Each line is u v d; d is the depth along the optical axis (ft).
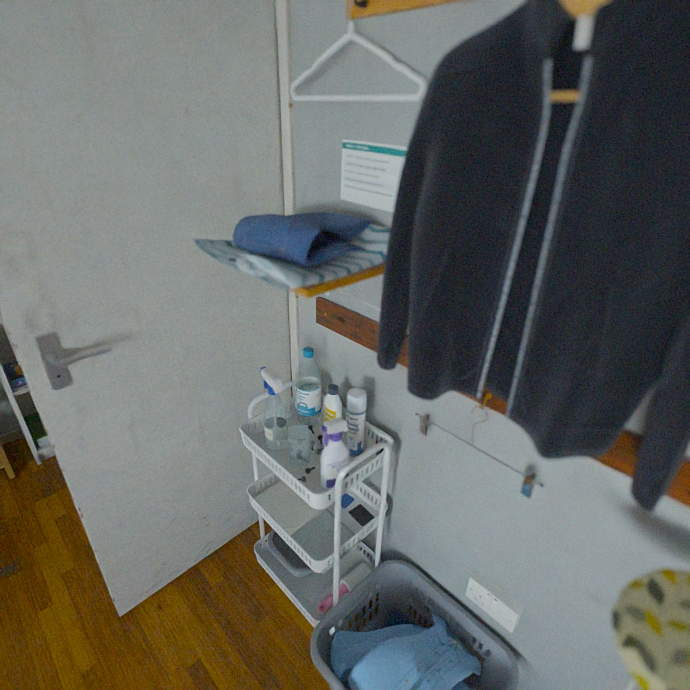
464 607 4.420
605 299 2.014
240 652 4.587
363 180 3.578
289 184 4.234
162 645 4.629
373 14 2.978
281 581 4.814
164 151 3.454
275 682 4.354
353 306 4.175
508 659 3.950
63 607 4.955
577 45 2.019
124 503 4.360
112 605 4.988
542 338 2.420
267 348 5.004
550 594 3.551
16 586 5.158
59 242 3.162
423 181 2.650
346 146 3.592
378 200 3.531
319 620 4.456
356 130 3.469
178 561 5.198
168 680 4.348
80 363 3.571
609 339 2.083
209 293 4.203
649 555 2.842
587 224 2.062
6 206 2.874
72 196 3.119
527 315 2.598
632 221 1.862
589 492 3.009
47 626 4.771
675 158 1.747
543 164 2.273
